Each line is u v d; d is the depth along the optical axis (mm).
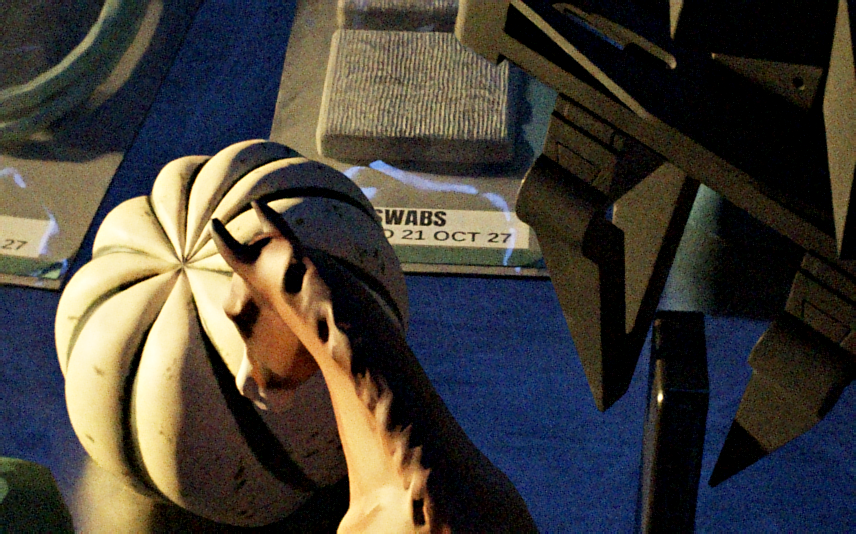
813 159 489
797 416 528
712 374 713
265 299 516
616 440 690
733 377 712
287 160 653
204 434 615
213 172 651
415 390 492
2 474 612
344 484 675
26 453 684
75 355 640
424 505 484
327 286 501
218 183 648
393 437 490
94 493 671
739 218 744
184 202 651
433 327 730
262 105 825
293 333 516
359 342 494
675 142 510
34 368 714
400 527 486
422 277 749
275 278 511
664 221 565
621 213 571
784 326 510
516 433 692
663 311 574
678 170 560
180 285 633
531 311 736
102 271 648
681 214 567
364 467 500
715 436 691
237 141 808
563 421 696
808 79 486
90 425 636
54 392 705
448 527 482
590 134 526
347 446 512
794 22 371
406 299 657
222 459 617
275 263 511
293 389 540
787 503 669
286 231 525
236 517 635
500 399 704
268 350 525
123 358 629
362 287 508
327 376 504
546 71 525
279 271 510
